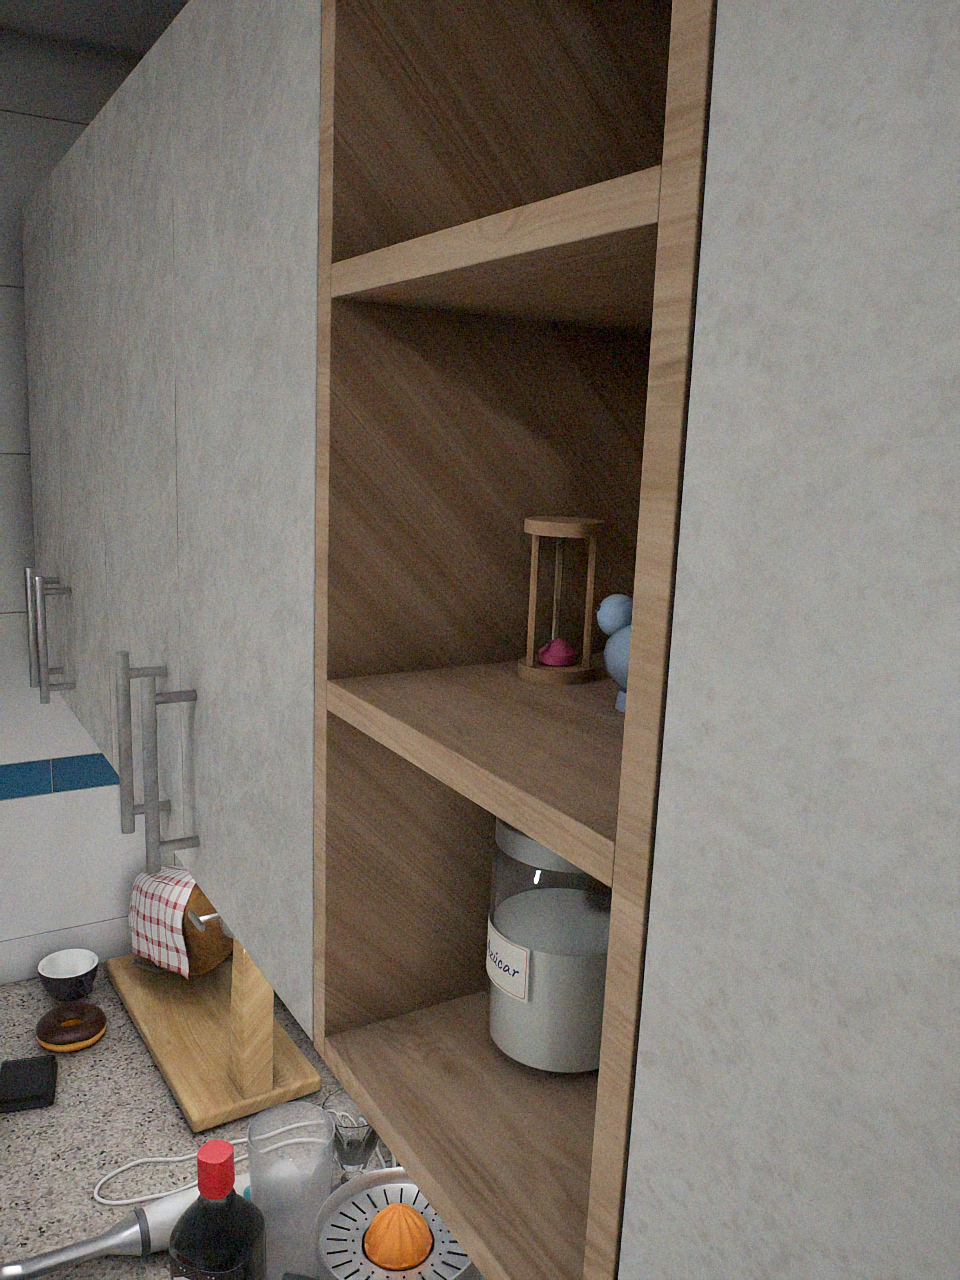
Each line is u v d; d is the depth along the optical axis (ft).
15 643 5.219
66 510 4.218
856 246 0.842
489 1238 1.546
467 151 1.849
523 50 1.869
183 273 2.522
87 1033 4.939
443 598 2.006
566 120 1.946
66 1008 5.104
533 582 1.935
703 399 1.009
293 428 1.956
